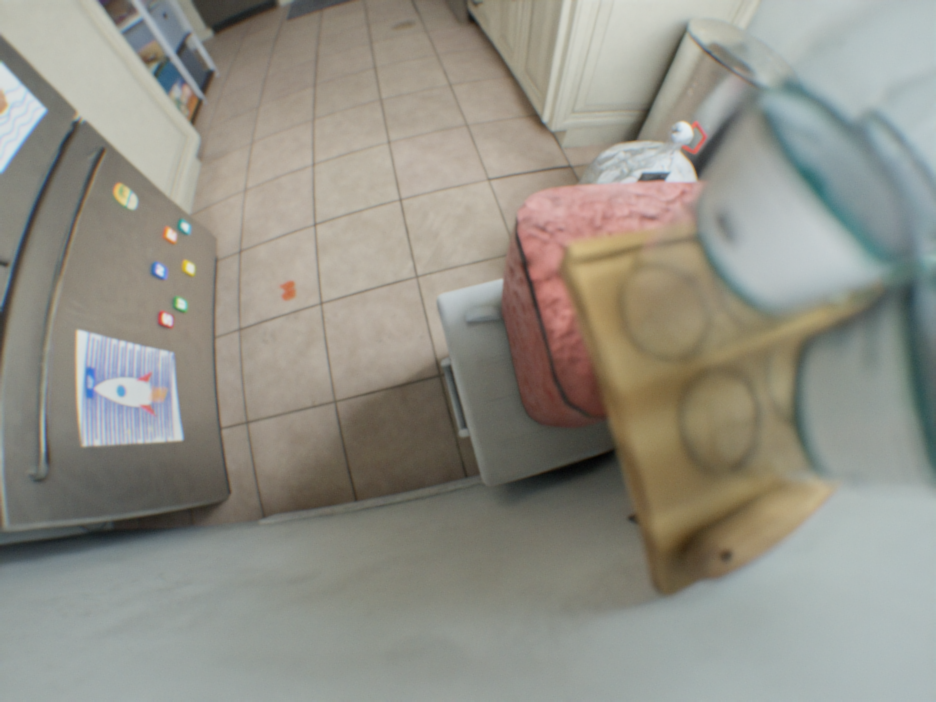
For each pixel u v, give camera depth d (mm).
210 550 454
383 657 143
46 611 114
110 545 464
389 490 839
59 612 122
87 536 559
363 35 1404
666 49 714
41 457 236
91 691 57
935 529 56
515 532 339
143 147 715
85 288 410
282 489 834
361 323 958
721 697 60
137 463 470
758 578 114
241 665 126
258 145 1177
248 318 967
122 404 471
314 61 1347
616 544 230
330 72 1304
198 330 778
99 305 446
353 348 939
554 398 307
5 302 240
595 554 225
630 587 162
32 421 256
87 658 82
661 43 693
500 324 564
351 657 144
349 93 1243
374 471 852
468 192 1073
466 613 185
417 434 877
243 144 1187
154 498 484
